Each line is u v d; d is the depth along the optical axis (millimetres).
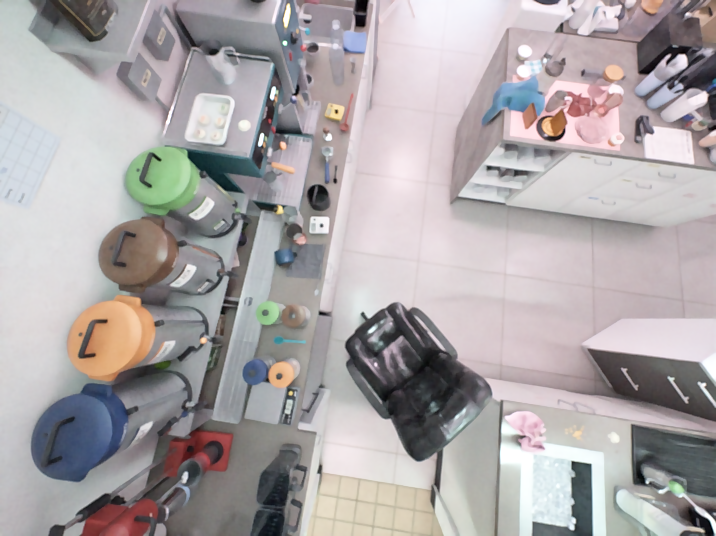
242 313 1349
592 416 1277
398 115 2640
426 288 2305
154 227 830
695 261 2378
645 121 1538
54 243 721
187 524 1173
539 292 2309
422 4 2916
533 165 1858
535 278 2333
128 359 757
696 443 1256
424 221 2425
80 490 901
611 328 2209
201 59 1061
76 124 731
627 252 2388
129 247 807
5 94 590
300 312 1204
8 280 640
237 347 1316
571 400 1675
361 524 1961
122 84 838
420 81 2721
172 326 909
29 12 609
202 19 968
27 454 733
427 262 2351
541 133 1567
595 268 2356
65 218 738
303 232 1441
